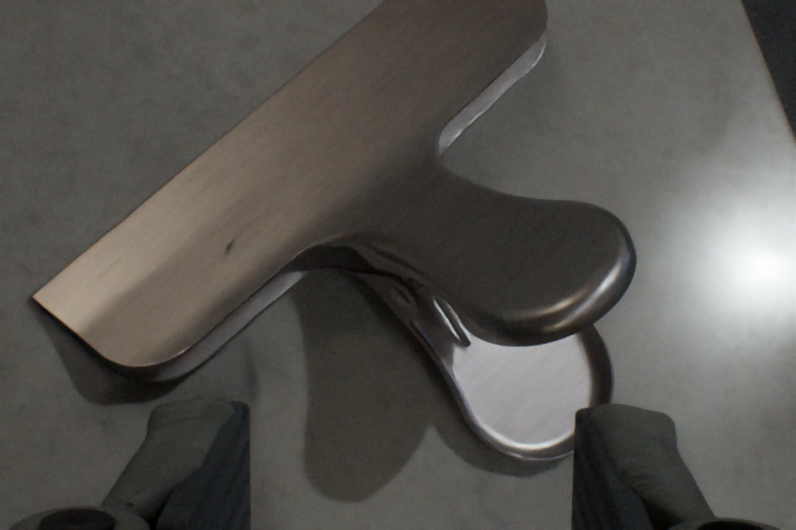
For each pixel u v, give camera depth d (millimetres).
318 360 390
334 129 399
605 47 432
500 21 413
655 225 419
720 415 406
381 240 371
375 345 394
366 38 414
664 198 422
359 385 390
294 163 394
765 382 412
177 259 381
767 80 439
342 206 383
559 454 391
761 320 417
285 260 376
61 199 389
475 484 388
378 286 382
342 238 377
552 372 398
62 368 376
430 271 357
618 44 433
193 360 374
